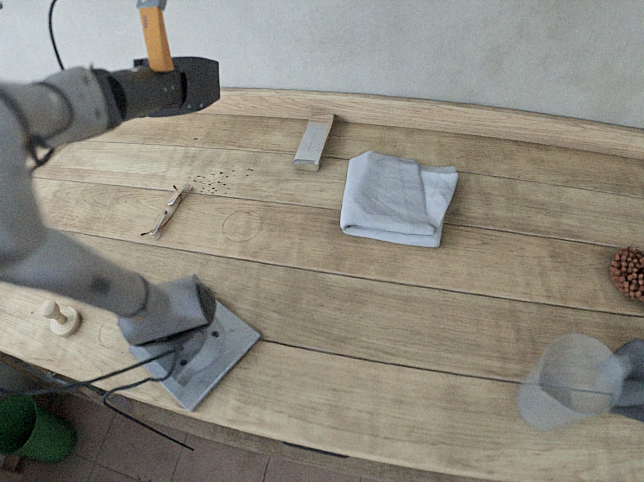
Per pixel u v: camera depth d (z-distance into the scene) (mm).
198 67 566
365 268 665
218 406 553
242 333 606
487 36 674
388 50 747
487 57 707
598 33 608
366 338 595
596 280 609
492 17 644
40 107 274
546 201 712
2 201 173
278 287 659
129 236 751
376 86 819
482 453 484
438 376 551
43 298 685
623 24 581
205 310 513
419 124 843
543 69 693
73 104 329
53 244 258
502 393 526
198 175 830
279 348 598
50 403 1434
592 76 672
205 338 578
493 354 560
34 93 269
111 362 603
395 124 858
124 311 379
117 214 788
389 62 768
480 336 578
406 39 720
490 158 786
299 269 676
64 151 937
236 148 868
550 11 606
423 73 769
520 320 585
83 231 771
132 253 726
